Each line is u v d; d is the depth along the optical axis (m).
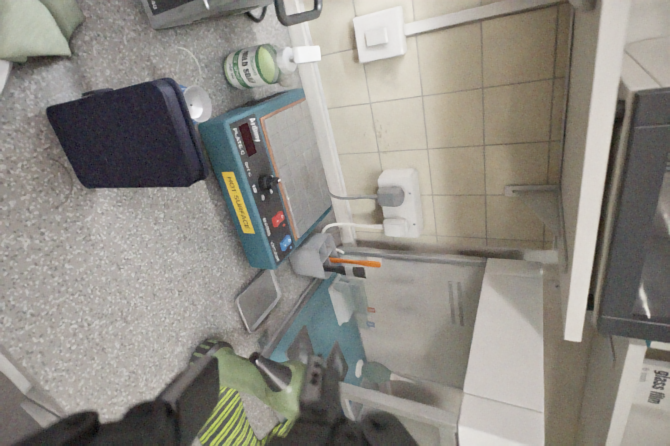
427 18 0.579
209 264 0.527
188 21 0.432
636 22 0.483
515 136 0.614
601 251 0.428
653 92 0.312
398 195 0.697
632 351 0.496
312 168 0.633
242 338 0.595
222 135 0.474
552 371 0.853
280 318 0.685
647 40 0.474
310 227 0.650
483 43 0.564
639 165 0.343
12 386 1.025
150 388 0.451
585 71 0.371
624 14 0.291
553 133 0.587
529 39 0.536
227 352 0.505
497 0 0.529
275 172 0.553
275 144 0.540
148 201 0.440
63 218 0.360
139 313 0.434
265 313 0.637
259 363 0.379
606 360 0.623
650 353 0.722
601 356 0.665
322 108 0.735
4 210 0.319
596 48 0.310
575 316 0.451
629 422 0.833
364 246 0.905
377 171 0.766
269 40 0.628
